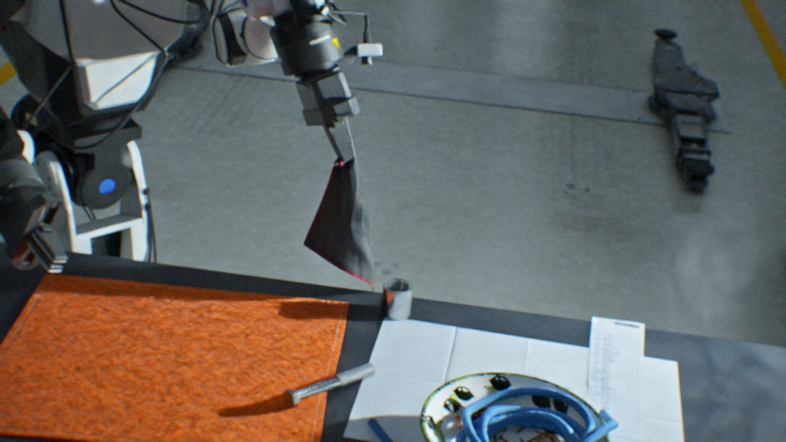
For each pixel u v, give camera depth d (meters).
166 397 1.489
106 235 2.175
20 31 1.932
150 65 1.992
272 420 1.462
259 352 1.597
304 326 1.666
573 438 1.411
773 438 1.517
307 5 1.573
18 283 1.720
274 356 1.591
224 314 1.678
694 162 4.695
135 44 1.937
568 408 1.484
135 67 1.974
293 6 1.579
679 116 5.109
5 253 1.796
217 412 1.469
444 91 5.511
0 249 1.806
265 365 1.570
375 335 1.667
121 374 1.526
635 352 1.678
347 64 1.656
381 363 1.603
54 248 1.621
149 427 1.431
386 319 1.707
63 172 2.073
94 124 2.037
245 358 1.582
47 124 2.080
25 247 1.649
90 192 2.086
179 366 1.553
